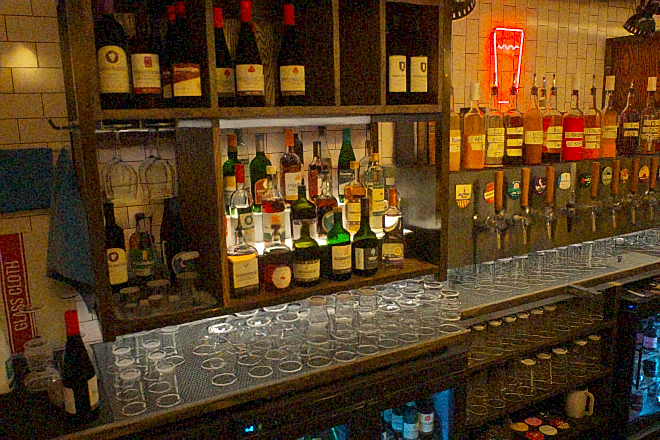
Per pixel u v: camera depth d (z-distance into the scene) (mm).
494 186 1949
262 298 1679
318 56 1732
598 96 2992
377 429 1856
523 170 1992
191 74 1478
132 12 1777
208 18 1451
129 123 1565
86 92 1335
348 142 2110
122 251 1711
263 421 1633
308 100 1828
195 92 1494
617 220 2483
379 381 1831
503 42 2598
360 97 1856
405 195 2183
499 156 2081
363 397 1804
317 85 1760
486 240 2099
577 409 2646
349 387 1788
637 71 2849
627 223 2524
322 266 1927
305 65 1819
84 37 1313
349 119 2226
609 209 2441
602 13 2903
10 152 1633
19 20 1651
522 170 1996
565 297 2383
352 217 2016
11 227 1730
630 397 2595
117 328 1465
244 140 2058
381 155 2366
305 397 1716
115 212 1876
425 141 2304
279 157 2138
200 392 1552
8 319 1699
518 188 2126
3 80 1656
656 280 2709
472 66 2530
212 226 1616
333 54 1647
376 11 1716
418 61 1835
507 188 2106
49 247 1518
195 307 1567
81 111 1336
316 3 1705
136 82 1493
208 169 1586
